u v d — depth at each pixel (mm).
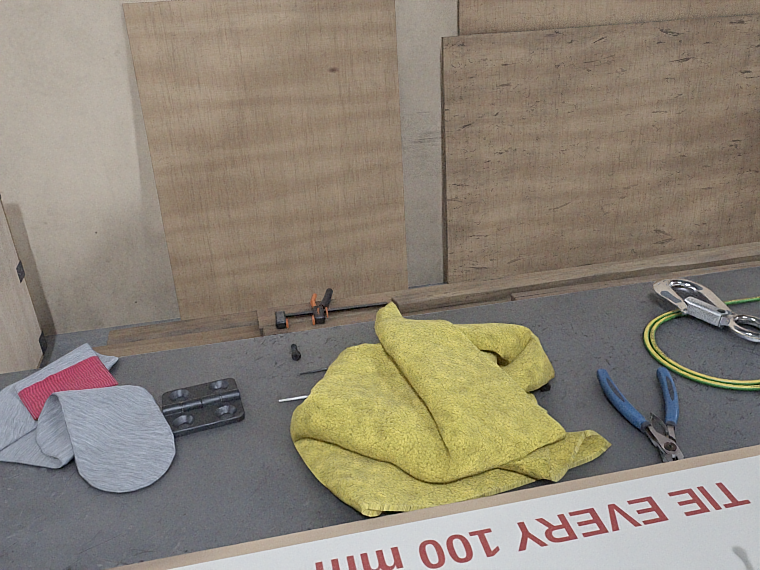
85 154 2182
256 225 2327
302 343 640
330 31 2151
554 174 2441
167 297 2456
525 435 469
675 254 2431
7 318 1958
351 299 2233
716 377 571
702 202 2606
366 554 406
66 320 2416
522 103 2323
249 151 2234
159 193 2224
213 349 637
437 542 412
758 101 2500
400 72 2272
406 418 477
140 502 471
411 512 433
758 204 2682
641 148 2473
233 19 2083
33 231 2255
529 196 2453
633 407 525
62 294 2371
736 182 2605
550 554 401
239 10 2077
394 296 2240
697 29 2354
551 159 2418
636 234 2599
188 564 405
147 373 607
